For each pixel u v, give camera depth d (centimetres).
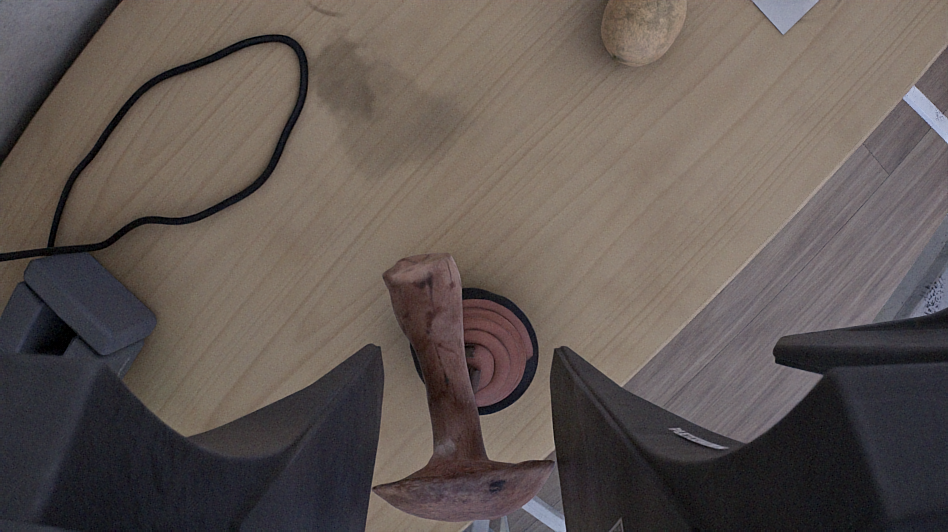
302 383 42.5
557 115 39.8
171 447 5.2
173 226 41.9
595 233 40.4
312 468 9.3
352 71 40.2
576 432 12.5
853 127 38.8
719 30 38.7
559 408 14.3
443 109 40.1
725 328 126.6
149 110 41.2
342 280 41.6
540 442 42.1
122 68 41.0
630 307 40.8
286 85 40.5
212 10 40.2
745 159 39.4
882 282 123.8
